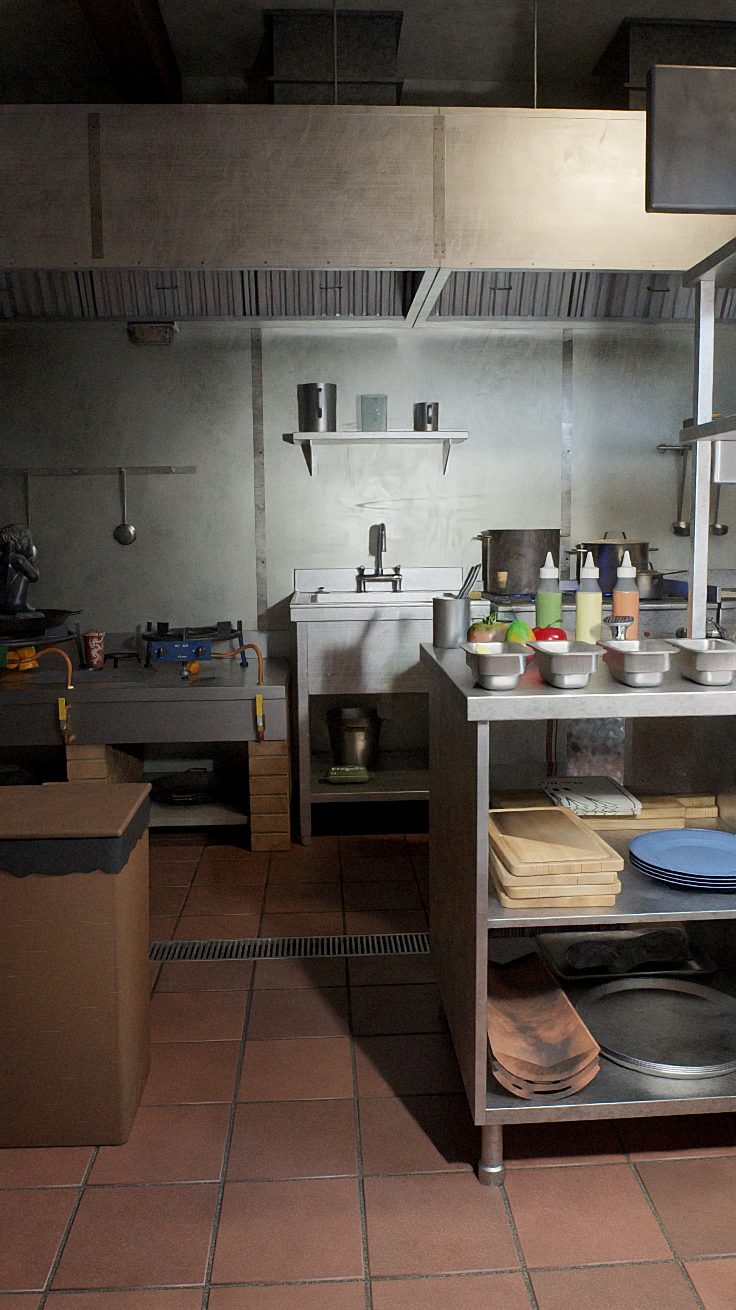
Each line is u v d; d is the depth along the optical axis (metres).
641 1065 1.762
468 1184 1.727
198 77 3.880
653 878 1.811
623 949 2.238
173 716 3.453
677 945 2.241
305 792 3.590
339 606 3.485
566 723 2.373
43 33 3.499
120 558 4.111
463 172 3.079
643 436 4.169
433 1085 2.044
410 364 4.076
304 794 3.591
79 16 3.387
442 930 2.098
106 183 3.022
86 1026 1.799
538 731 2.371
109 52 3.178
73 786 2.033
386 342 4.058
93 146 3.004
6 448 4.026
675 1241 1.574
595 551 3.909
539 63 3.793
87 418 4.030
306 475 4.109
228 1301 1.460
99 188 3.021
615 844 2.009
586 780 2.268
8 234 3.024
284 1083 2.057
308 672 3.539
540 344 4.096
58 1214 1.653
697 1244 1.565
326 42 3.406
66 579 4.109
